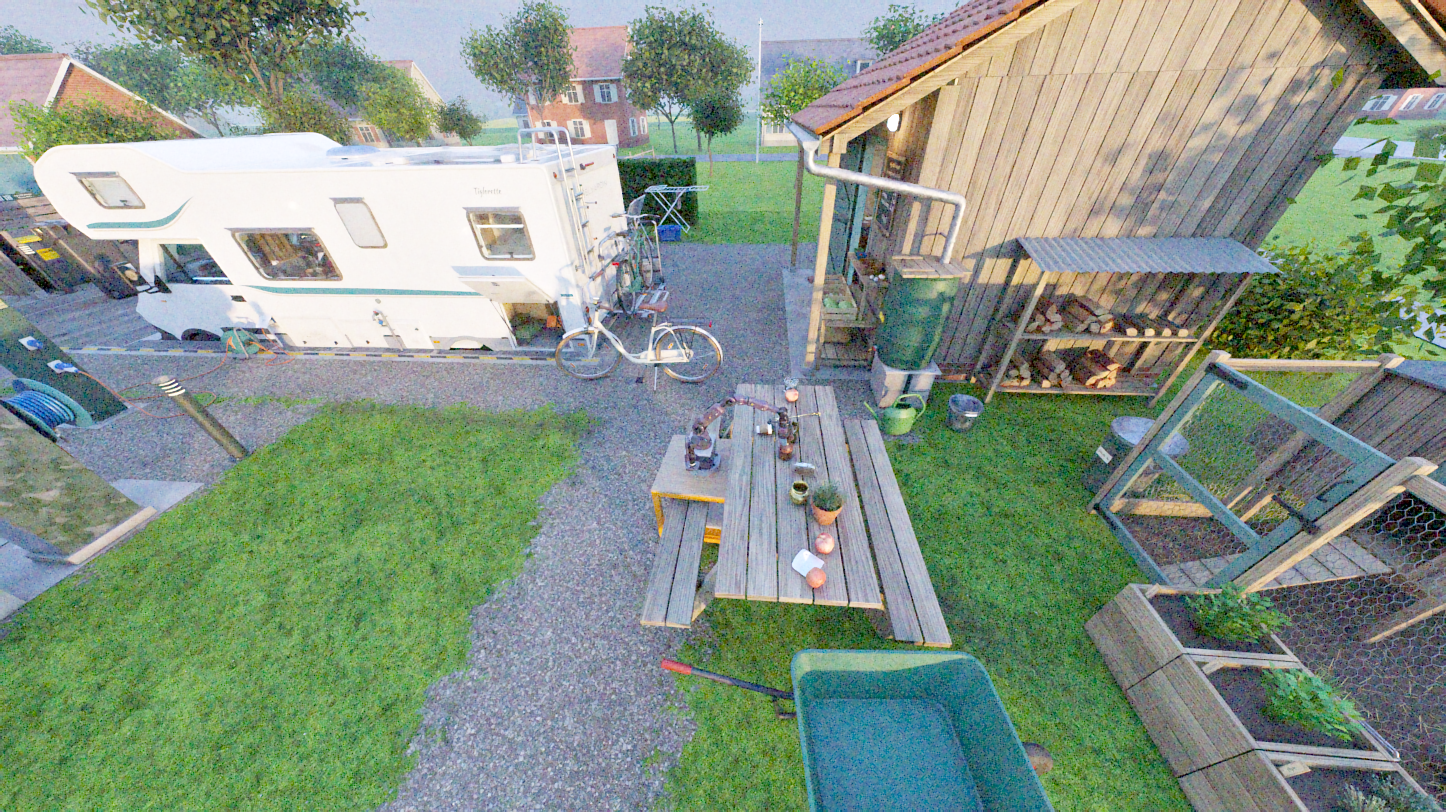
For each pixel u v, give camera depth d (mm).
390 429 3965
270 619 2485
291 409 4276
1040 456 3463
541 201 4109
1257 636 1897
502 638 2364
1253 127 2962
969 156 3208
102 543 2918
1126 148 3097
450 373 4797
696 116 20562
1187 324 3850
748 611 2458
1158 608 2009
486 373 4778
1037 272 3692
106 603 2592
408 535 2959
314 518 3104
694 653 2275
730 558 1882
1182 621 1957
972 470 3350
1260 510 2965
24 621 2510
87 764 1942
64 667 2292
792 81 15010
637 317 5965
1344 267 3055
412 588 2627
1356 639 2243
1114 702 2047
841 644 2296
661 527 2712
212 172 4196
